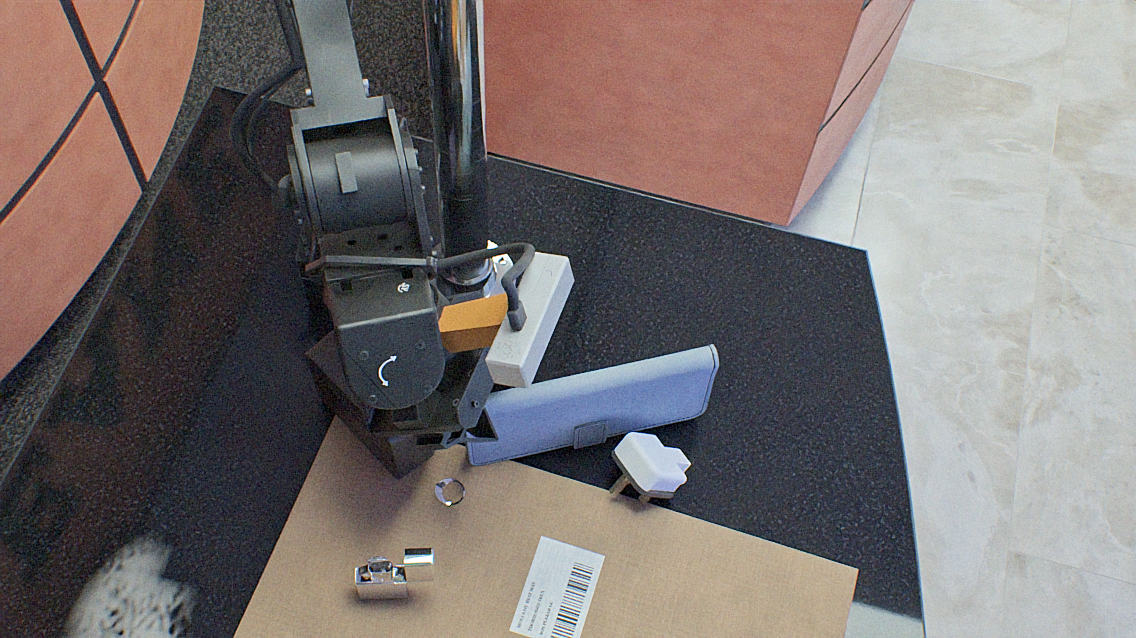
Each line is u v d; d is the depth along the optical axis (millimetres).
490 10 1879
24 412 2003
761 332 1094
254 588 965
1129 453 2076
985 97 2409
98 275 2124
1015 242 2258
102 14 1839
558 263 841
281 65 2353
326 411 1036
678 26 1807
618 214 1144
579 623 961
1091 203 2306
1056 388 2124
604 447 1035
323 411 1036
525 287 834
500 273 1102
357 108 811
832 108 1893
